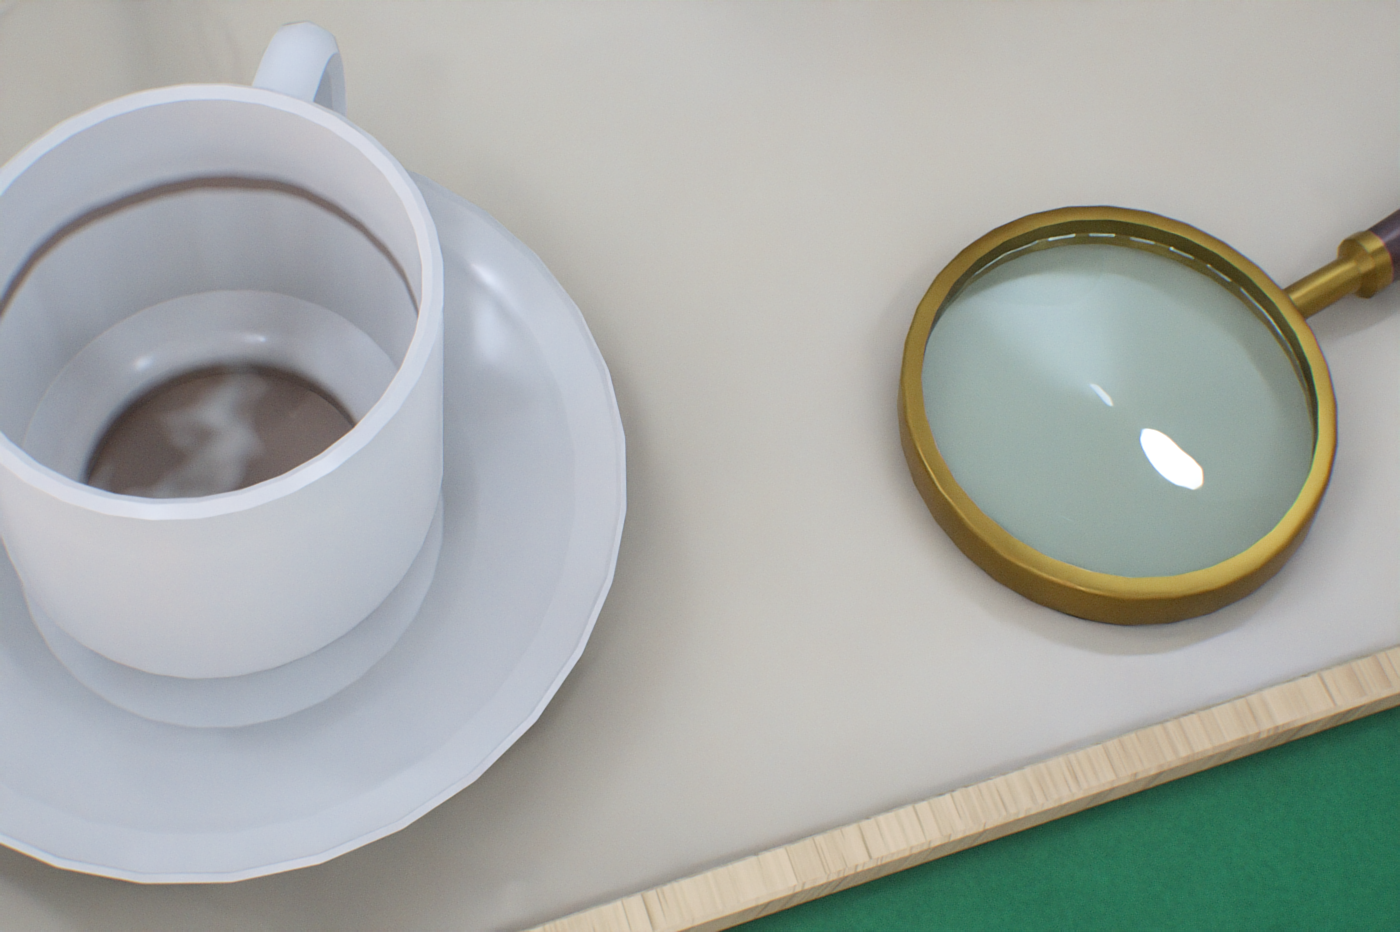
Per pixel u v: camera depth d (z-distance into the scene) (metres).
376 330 0.435
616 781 0.415
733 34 0.514
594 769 0.416
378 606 0.409
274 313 0.442
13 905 0.397
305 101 0.409
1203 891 0.403
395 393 0.376
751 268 0.479
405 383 0.377
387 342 0.434
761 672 0.429
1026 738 0.424
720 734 0.421
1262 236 0.491
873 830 0.399
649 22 0.515
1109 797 0.409
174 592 0.378
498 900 0.402
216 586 0.378
